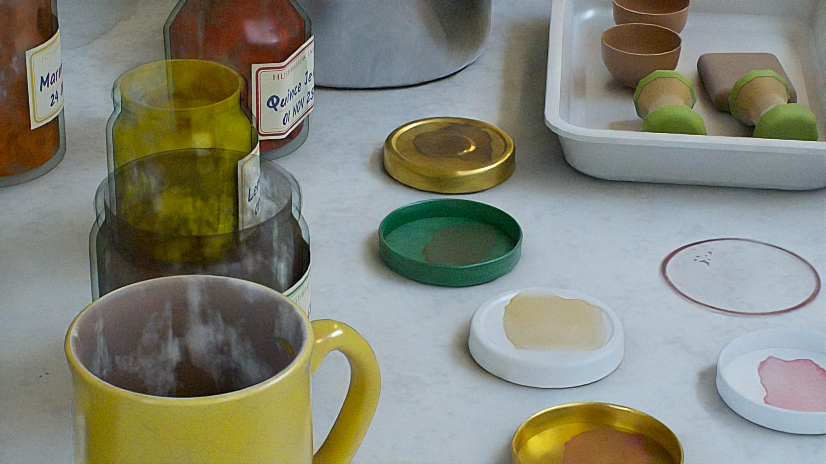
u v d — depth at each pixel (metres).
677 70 1.109
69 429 0.802
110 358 0.714
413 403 0.824
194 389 0.739
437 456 0.791
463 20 1.093
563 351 0.840
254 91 0.987
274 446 0.674
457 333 0.872
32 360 0.846
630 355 0.860
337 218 0.961
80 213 0.960
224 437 0.660
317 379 0.838
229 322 0.724
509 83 1.101
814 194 0.993
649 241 0.947
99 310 0.702
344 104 1.071
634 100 1.036
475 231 0.947
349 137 1.037
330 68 1.079
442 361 0.852
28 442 0.793
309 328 0.691
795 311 0.895
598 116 1.055
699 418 0.819
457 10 1.086
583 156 0.987
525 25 1.172
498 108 1.072
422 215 0.956
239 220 0.844
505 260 0.910
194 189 0.839
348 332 0.714
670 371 0.849
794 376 0.843
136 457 0.663
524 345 0.843
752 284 0.914
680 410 0.823
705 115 1.059
